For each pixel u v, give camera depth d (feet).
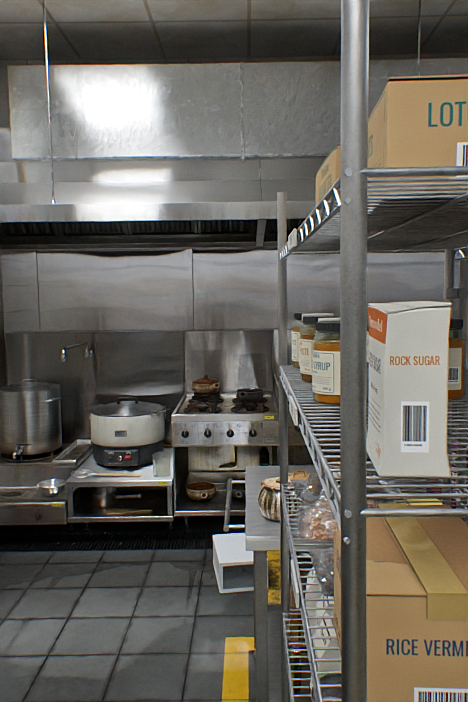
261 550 6.103
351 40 1.825
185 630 9.291
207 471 15.084
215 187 12.755
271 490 6.390
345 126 1.857
